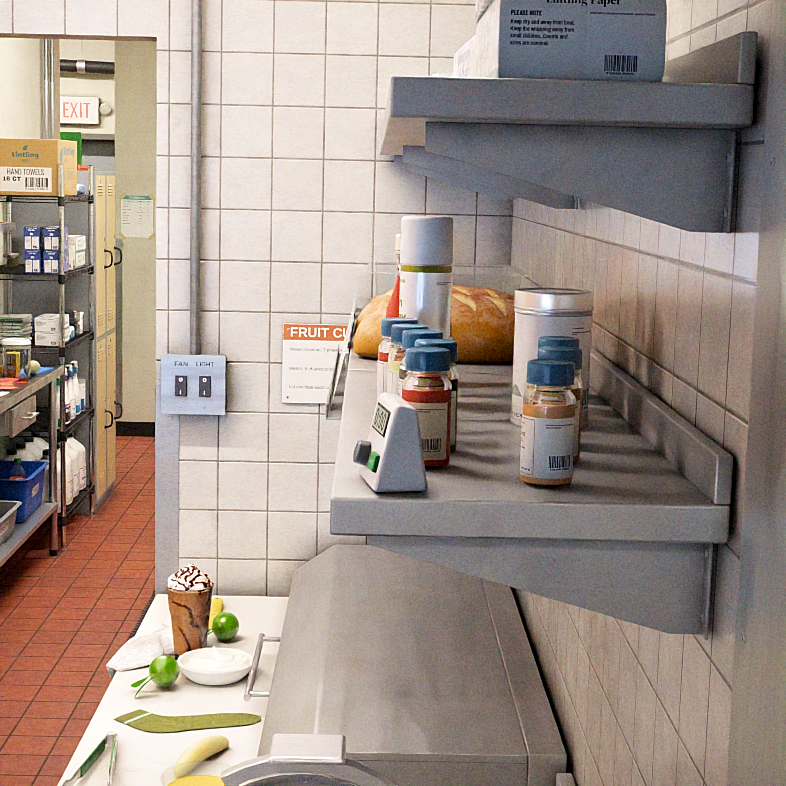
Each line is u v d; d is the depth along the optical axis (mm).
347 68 3095
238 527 3232
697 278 1347
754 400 1123
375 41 3088
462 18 3083
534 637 2564
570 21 1164
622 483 1264
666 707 1441
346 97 3104
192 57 3058
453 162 2119
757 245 1140
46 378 6576
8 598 6300
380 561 3080
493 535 1189
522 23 1165
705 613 1255
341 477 1261
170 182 3125
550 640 2344
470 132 1211
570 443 1236
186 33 3082
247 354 3178
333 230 3143
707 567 1252
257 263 3151
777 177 1073
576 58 1169
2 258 7603
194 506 3224
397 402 1202
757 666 1097
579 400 1332
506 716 2206
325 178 3127
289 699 2352
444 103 1141
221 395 3140
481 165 1215
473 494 1206
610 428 1546
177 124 3108
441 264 1642
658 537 1191
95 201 7646
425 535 1189
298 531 3234
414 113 1141
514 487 1237
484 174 2122
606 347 1856
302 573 3142
